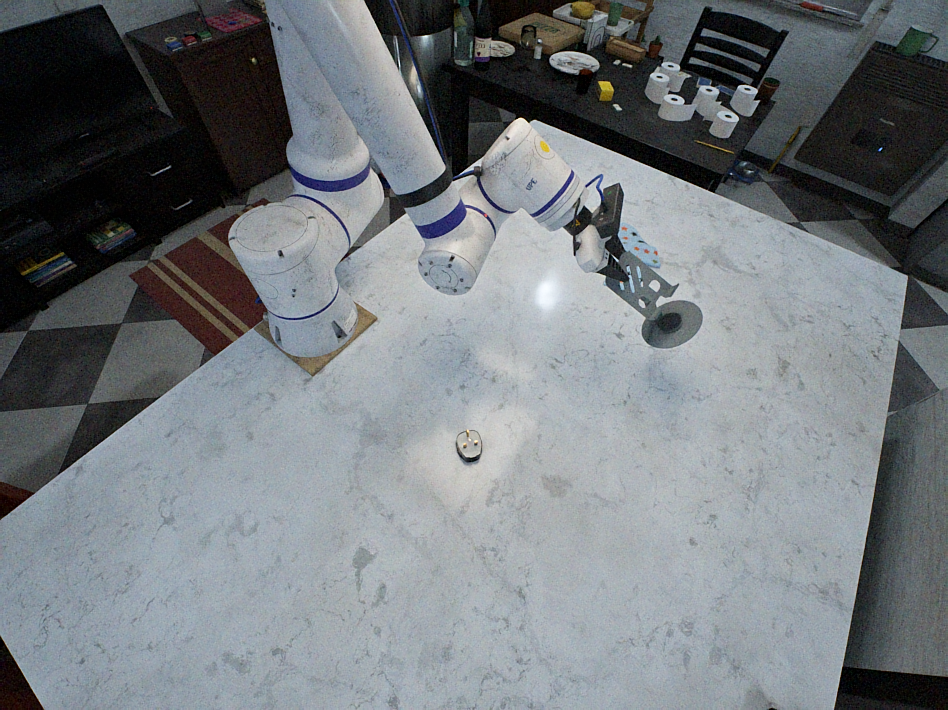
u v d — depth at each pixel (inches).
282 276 29.14
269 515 29.36
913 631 35.56
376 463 31.79
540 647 25.65
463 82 79.62
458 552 28.53
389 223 95.67
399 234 46.38
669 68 74.67
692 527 30.03
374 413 34.12
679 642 26.04
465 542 28.91
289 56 24.14
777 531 30.07
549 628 26.24
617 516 30.28
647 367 37.72
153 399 68.64
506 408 34.85
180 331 76.54
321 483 30.77
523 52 82.19
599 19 80.78
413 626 26.01
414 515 29.78
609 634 26.16
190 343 75.15
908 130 87.58
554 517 30.08
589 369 37.35
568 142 58.61
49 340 74.27
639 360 38.12
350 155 30.55
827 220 103.35
